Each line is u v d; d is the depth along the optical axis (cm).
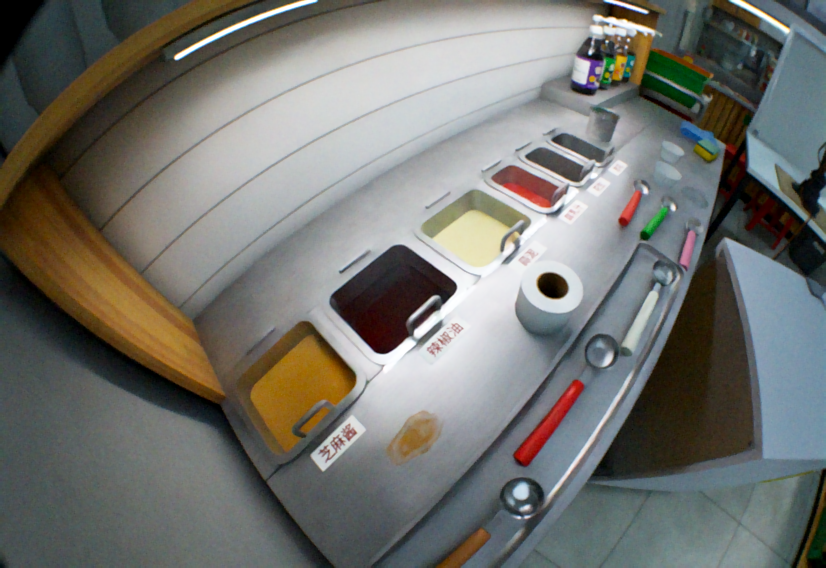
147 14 10.4
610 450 89.6
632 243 49.1
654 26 64.8
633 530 91.9
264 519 28.9
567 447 32.9
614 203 54.5
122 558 7.4
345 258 47.3
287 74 31.0
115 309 19.1
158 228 29.1
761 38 153.9
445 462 32.6
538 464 32.1
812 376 35.0
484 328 41.0
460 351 39.4
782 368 36.5
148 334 24.0
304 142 41.0
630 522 93.8
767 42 150.9
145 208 25.9
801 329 40.4
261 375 40.2
